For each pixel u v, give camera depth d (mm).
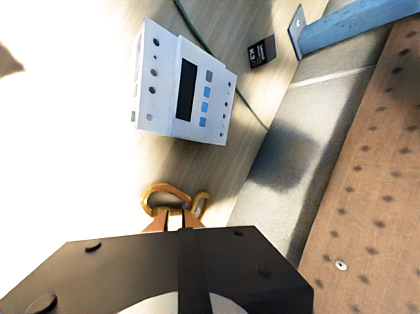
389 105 182
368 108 194
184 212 148
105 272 62
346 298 145
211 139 146
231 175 247
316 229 177
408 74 184
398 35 208
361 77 240
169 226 194
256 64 219
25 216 120
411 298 125
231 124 227
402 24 210
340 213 170
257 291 57
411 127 163
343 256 156
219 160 225
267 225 238
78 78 122
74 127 126
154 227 119
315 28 262
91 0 120
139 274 61
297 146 258
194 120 131
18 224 119
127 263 67
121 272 62
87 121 129
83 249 75
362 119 193
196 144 196
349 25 234
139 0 137
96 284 57
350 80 248
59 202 129
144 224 174
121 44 134
